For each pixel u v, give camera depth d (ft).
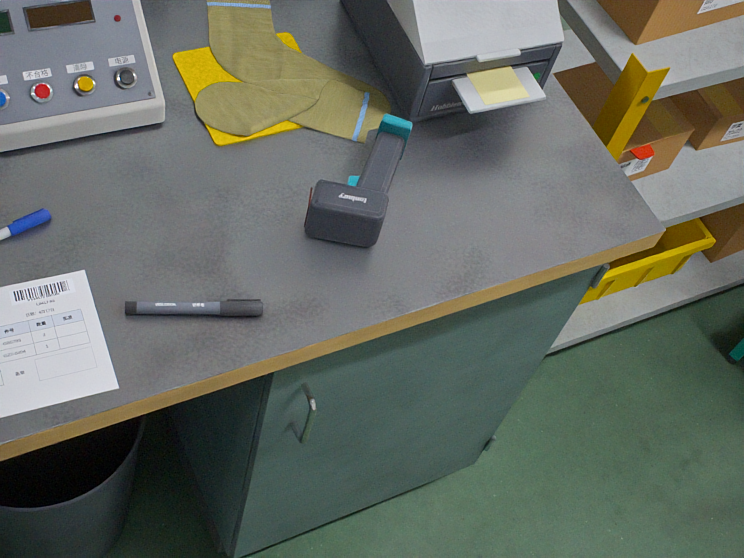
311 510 5.613
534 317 4.706
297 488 5.196
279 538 5.778
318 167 4.018
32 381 3.279
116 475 4.874
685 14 4.701
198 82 4.144
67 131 3.803
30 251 3.555
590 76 5.967
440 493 6.552
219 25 4.354
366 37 4.416
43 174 3.752
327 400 4.405
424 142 4.202
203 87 4.134
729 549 6.712
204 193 3.841
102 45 3.809
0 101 3.643
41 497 6.044
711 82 4.768
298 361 3.626
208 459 5.532
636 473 6.904
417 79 4.055
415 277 3.803
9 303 3.422
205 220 3.771
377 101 4.274
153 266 3.615
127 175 3.821
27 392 3.254
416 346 4.355
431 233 3.936
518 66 4.219
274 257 3.735
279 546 6.159
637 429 7.104
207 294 3.591
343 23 4.518
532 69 4.266
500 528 6.493
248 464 4.759
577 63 6.567
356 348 4.091
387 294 3.735
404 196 4.017
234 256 3.704
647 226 4.169
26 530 5.010
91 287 3.520
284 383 4.056
